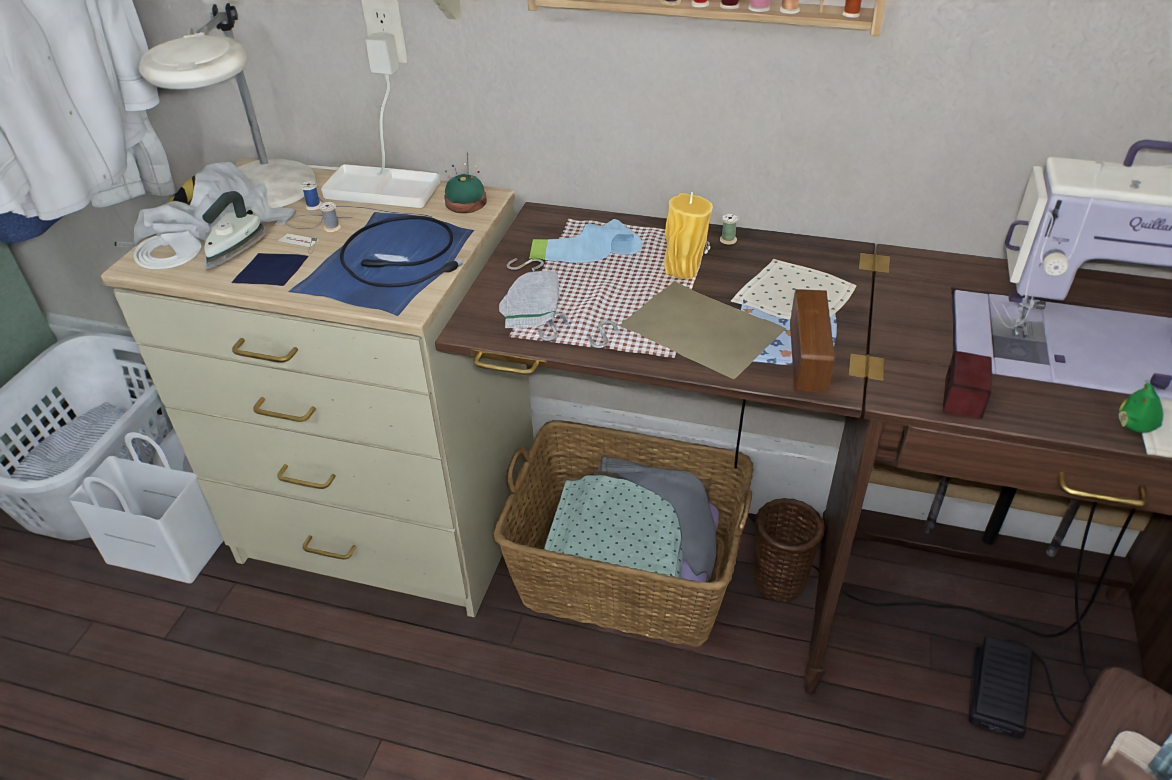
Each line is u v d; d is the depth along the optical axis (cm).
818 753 166.7
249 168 171.8
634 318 141.8
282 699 177.4
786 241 157.8
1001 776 162.7
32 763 168.7
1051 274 121.8
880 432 129.2
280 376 155.4
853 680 177.7
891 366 131.7
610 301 145.4
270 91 174.2
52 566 203.4
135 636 189.0
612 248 156.9
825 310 129.6
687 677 179.0
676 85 151.6
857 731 169.7
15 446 232.2
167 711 176.0
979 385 120.5
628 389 198.6
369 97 169.1
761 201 161.0
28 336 230.6
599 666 181.2
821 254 154.4
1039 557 184.3
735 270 151.4
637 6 138.8
